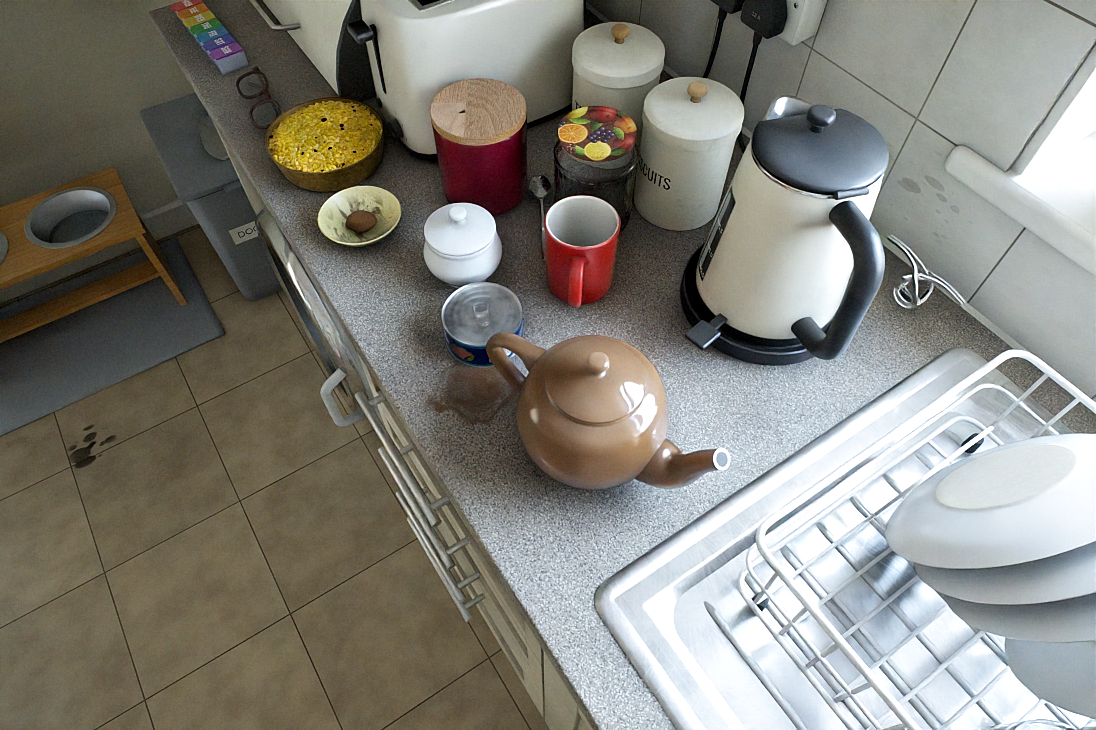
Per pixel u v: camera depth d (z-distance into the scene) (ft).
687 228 2.862
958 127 2.357
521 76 2.970
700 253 2.588
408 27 2.627
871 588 2.090
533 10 2.783
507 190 2.830
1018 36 2.075
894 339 2.573
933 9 2.247
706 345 2.400
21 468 5.601
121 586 5.083
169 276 6.194
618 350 2.053
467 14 2.660
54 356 6.183
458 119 2.642
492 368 2.508
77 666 4.786
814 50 2.699
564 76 3.101
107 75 5.739
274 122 3.054
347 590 5.061
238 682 4.727
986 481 1.864
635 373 2.009
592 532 2.175
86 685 4.720
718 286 2.421
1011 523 1.661
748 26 2.670
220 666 4.783
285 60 3.533
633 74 2.703
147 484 5.521
